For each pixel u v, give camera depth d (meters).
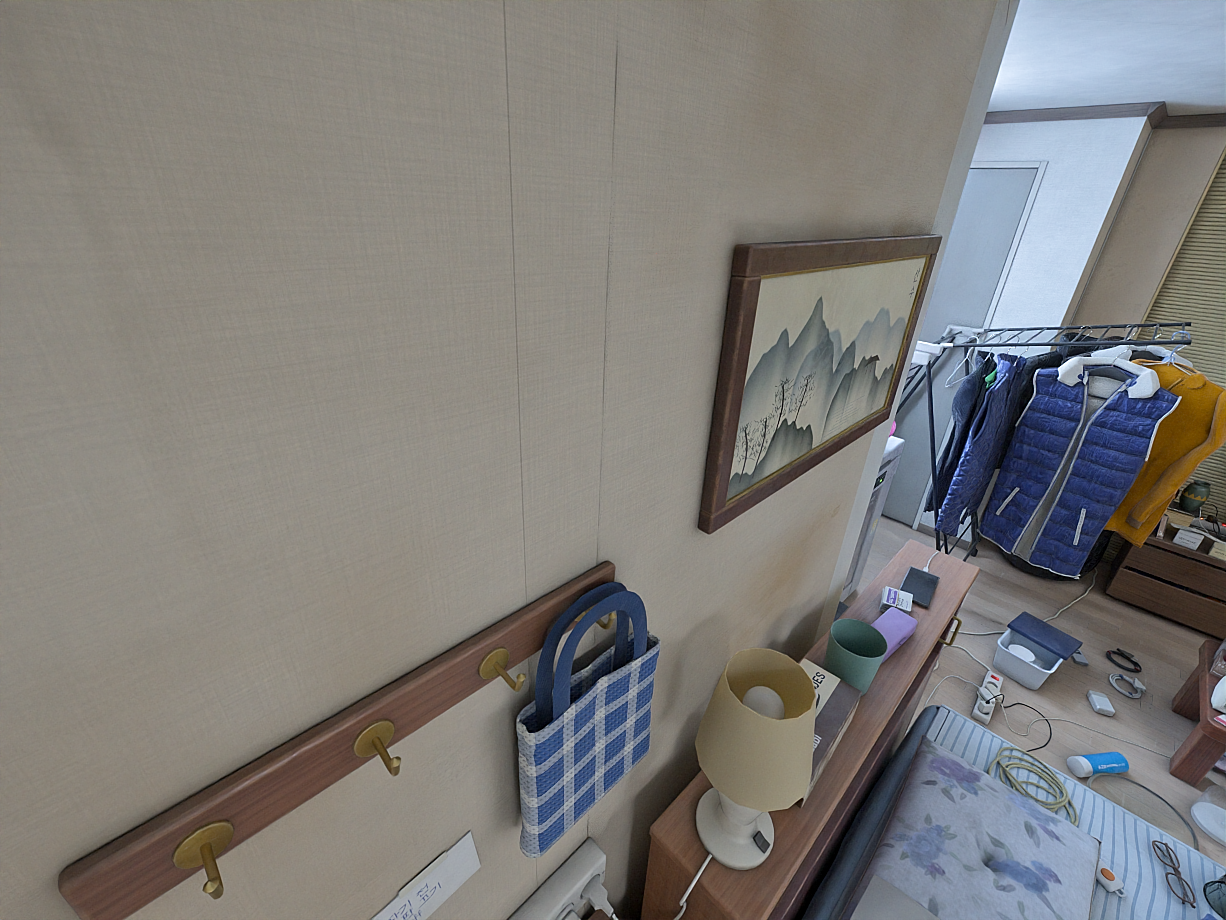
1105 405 2.101
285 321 0.288
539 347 0.417
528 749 0.521
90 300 0.232
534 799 0.552
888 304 0.893
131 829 0.322
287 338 0.291
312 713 0.385
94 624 0.274
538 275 0.393
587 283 0.429
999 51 0.895
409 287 0.329
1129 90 2.022
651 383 0.534
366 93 0.278
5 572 0.243
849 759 0.913
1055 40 1.507
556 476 0.482
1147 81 1.885
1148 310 2.695
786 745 0.630
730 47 0.452
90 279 0.230
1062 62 1.711
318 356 0.305
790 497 0.919
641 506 0.598
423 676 0.431
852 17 0.562
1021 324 2.729
